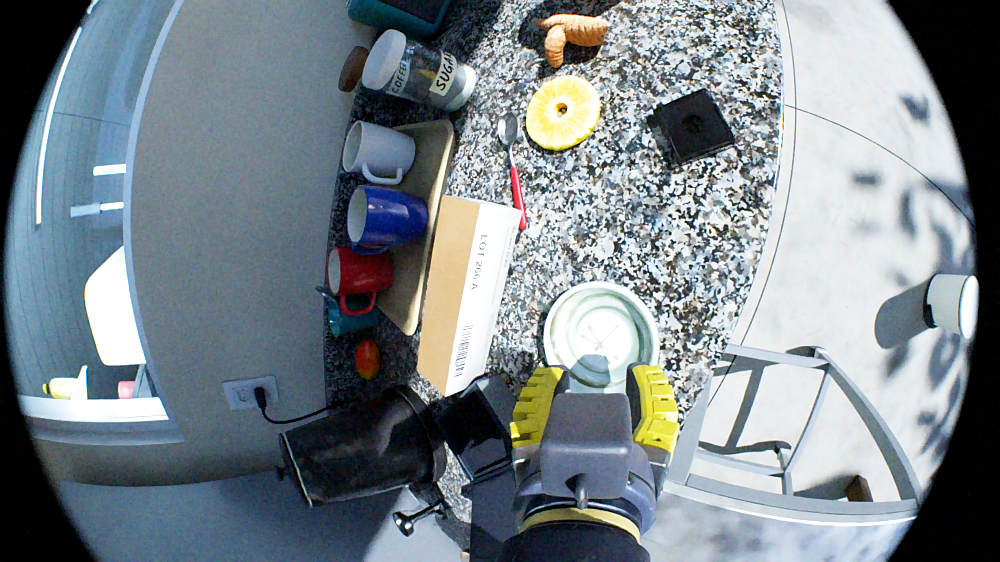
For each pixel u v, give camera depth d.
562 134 0.236
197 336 0.344
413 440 0.376
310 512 0.392
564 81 0.228
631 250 0.212
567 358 0.241
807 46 0.363
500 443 0.284
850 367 0.416
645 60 0.181
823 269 0.515
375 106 0.428
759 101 0.125
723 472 0.712
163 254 0.269
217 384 0.388
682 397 0.183
